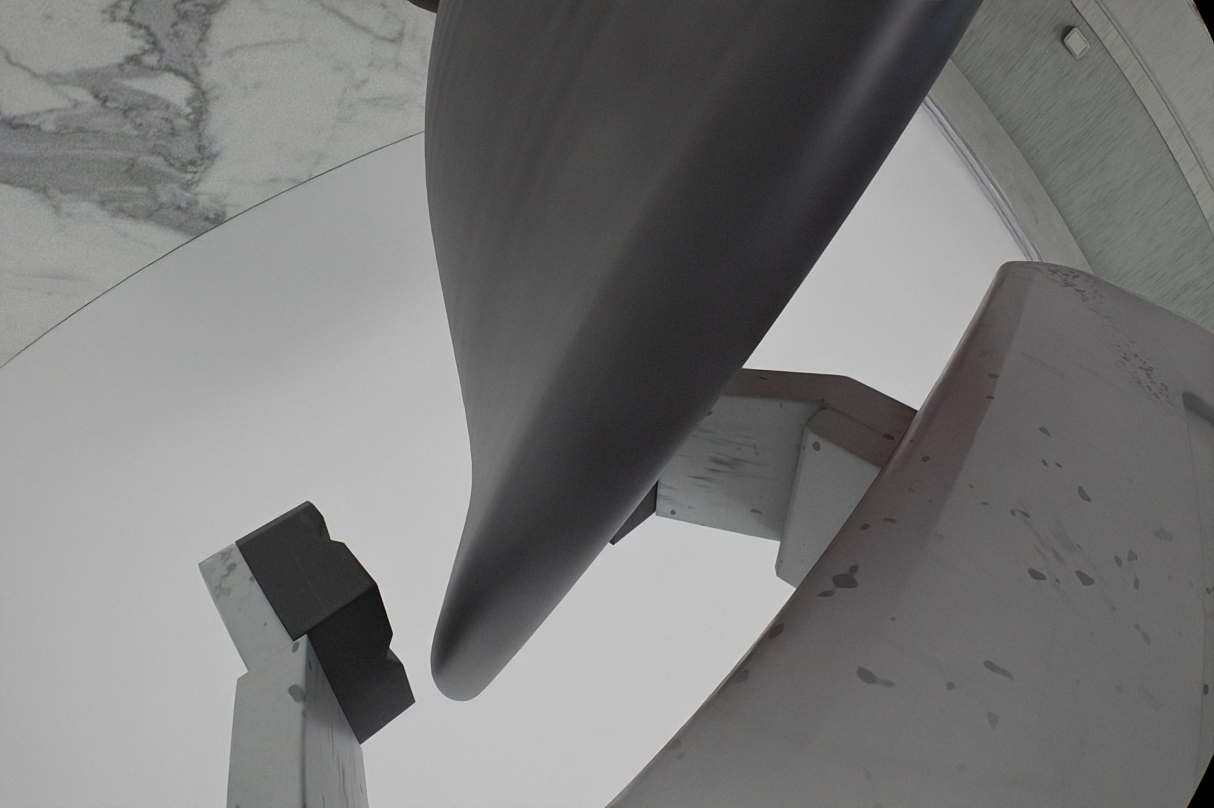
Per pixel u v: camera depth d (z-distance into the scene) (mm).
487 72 64
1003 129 1427
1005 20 1302
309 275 395
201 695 282
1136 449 50
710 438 79
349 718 56
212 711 281
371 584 54
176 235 358
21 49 167
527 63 56
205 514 319
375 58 368
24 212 234
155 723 264
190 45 255
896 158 699
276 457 347
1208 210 973
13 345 288
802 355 511
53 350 309
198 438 333
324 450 359
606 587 387
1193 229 1047
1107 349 68
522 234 55
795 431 75
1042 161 1410
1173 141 1002
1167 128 1003
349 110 392
